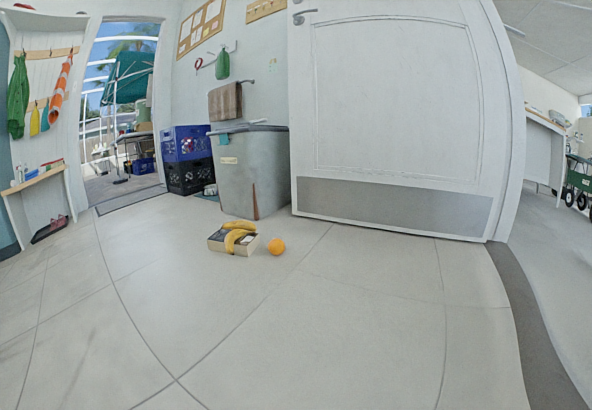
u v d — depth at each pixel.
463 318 0.303
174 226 0.842
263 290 0.479
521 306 0.219
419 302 0.394
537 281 0.254
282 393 0.216
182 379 0.204
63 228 0.638
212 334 0.330
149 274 0.489
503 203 0.518
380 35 0.540
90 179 3.096
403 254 0.606
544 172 0.917
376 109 0.650
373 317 0.376
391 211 0.726
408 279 0.483
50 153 0.557
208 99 1.262
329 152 0.787
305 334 0.347
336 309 0.411
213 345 0.303
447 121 0.542
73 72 0.511
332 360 0.283
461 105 0.496
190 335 0.315
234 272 0.547
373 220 0.772
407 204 0.689
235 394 0.203
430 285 0.443
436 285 0.438
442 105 0.533
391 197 0.712
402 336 0.311
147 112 2.394
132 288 0.410
